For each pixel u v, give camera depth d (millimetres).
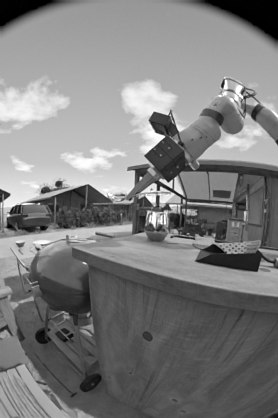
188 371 185
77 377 579
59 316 1222
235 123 193
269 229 1622
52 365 624
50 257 570
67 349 686
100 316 316
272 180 1532
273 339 95
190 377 181
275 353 82
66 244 662
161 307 217
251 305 119
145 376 255
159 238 429
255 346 114
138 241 416
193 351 182
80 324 741
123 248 329
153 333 230
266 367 83
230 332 147
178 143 237
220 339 155
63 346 704
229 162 1800
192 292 169
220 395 126
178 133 227
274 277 143
